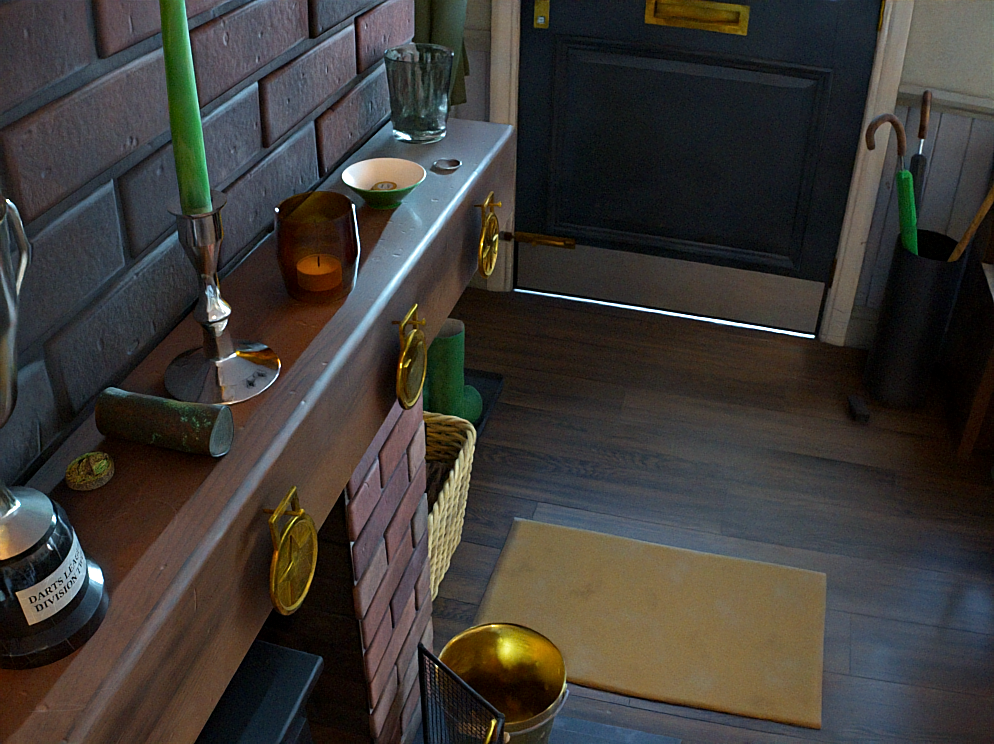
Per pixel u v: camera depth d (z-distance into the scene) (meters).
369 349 0.802
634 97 2.800
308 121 0.971
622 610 2.117
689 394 2.804
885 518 2.379
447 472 2.108
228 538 0.599
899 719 1.872
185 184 0.627
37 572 0.473
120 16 0.625
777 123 2.730
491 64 2.832
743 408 2.754
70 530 0.503
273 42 0.853
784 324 3.078
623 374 2.879
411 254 0.887
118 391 0.646
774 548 2.290
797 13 2.544
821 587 2.176
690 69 2.713
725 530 2.340
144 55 0.670
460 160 1.073
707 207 2.931
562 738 1.830
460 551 2.265
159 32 0.678
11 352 0.423
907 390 2.745
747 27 2.600
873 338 2.786
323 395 0.720
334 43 0.981
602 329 3.082
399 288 0.851
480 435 2.625
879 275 2.900
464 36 2.799
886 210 2.784
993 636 2.049
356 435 0.804
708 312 3.127
